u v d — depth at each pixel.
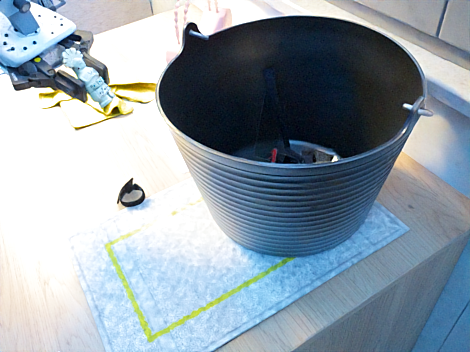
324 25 0.641
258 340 0.534
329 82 0.684
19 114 0.932
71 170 0.789
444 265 0.719
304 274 0.590
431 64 0.614
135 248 0.646
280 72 0.701
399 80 0.571
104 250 0.649
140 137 0.840
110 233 0.671
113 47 1.112
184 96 0.623
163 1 1.485
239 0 1.026
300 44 0.670
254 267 0.604
